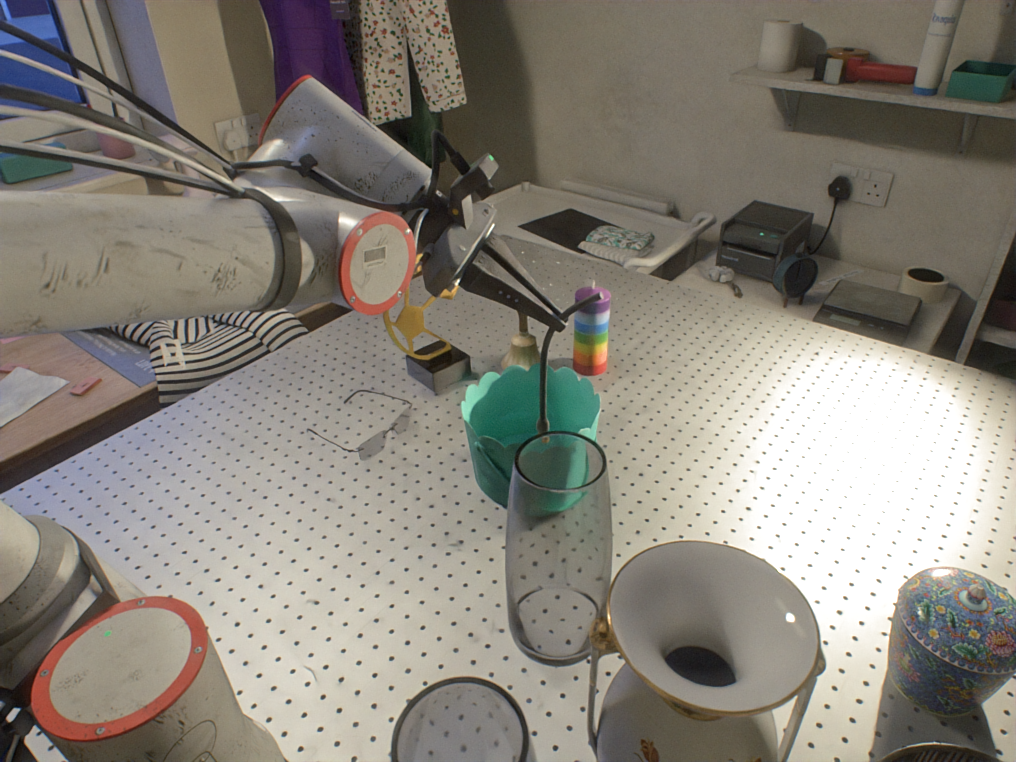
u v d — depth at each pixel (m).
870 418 1.118
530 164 2.383
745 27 1.768
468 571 0.873
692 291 1.489
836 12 1.630
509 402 1.057
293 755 0.685
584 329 1.180
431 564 0.883
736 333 1.342
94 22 1.865
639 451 1.059
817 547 0.897
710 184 2.017
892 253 1.796
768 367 1.244
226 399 1.185
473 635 0.796
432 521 0.945
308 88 0.605
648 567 0.499
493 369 1.250
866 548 0.894
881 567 0.868
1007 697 0.723
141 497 0.990
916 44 1.562
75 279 0.362
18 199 0.352
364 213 0.517
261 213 0.464
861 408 1.140
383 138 0.627
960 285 1.730
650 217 2.080
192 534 0.930
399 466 1.038
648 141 2.076
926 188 1.680
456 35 2.329
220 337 1.452
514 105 2.313
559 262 1.617
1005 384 1.190
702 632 0.508
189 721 0.500
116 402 1.285
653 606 0.487
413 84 1.948
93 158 0.422
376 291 0.541
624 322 1.383
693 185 2.051
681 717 0.475
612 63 2.034
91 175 1.793
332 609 0.828
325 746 0.692
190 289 0.419
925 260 1.754
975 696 0.668
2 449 1.177
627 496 0.979
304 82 0.605
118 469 1.040
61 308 0.363
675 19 1.866
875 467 1.021
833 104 1.723
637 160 2.126
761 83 1.614
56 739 0.466
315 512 0.961
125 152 1.899
